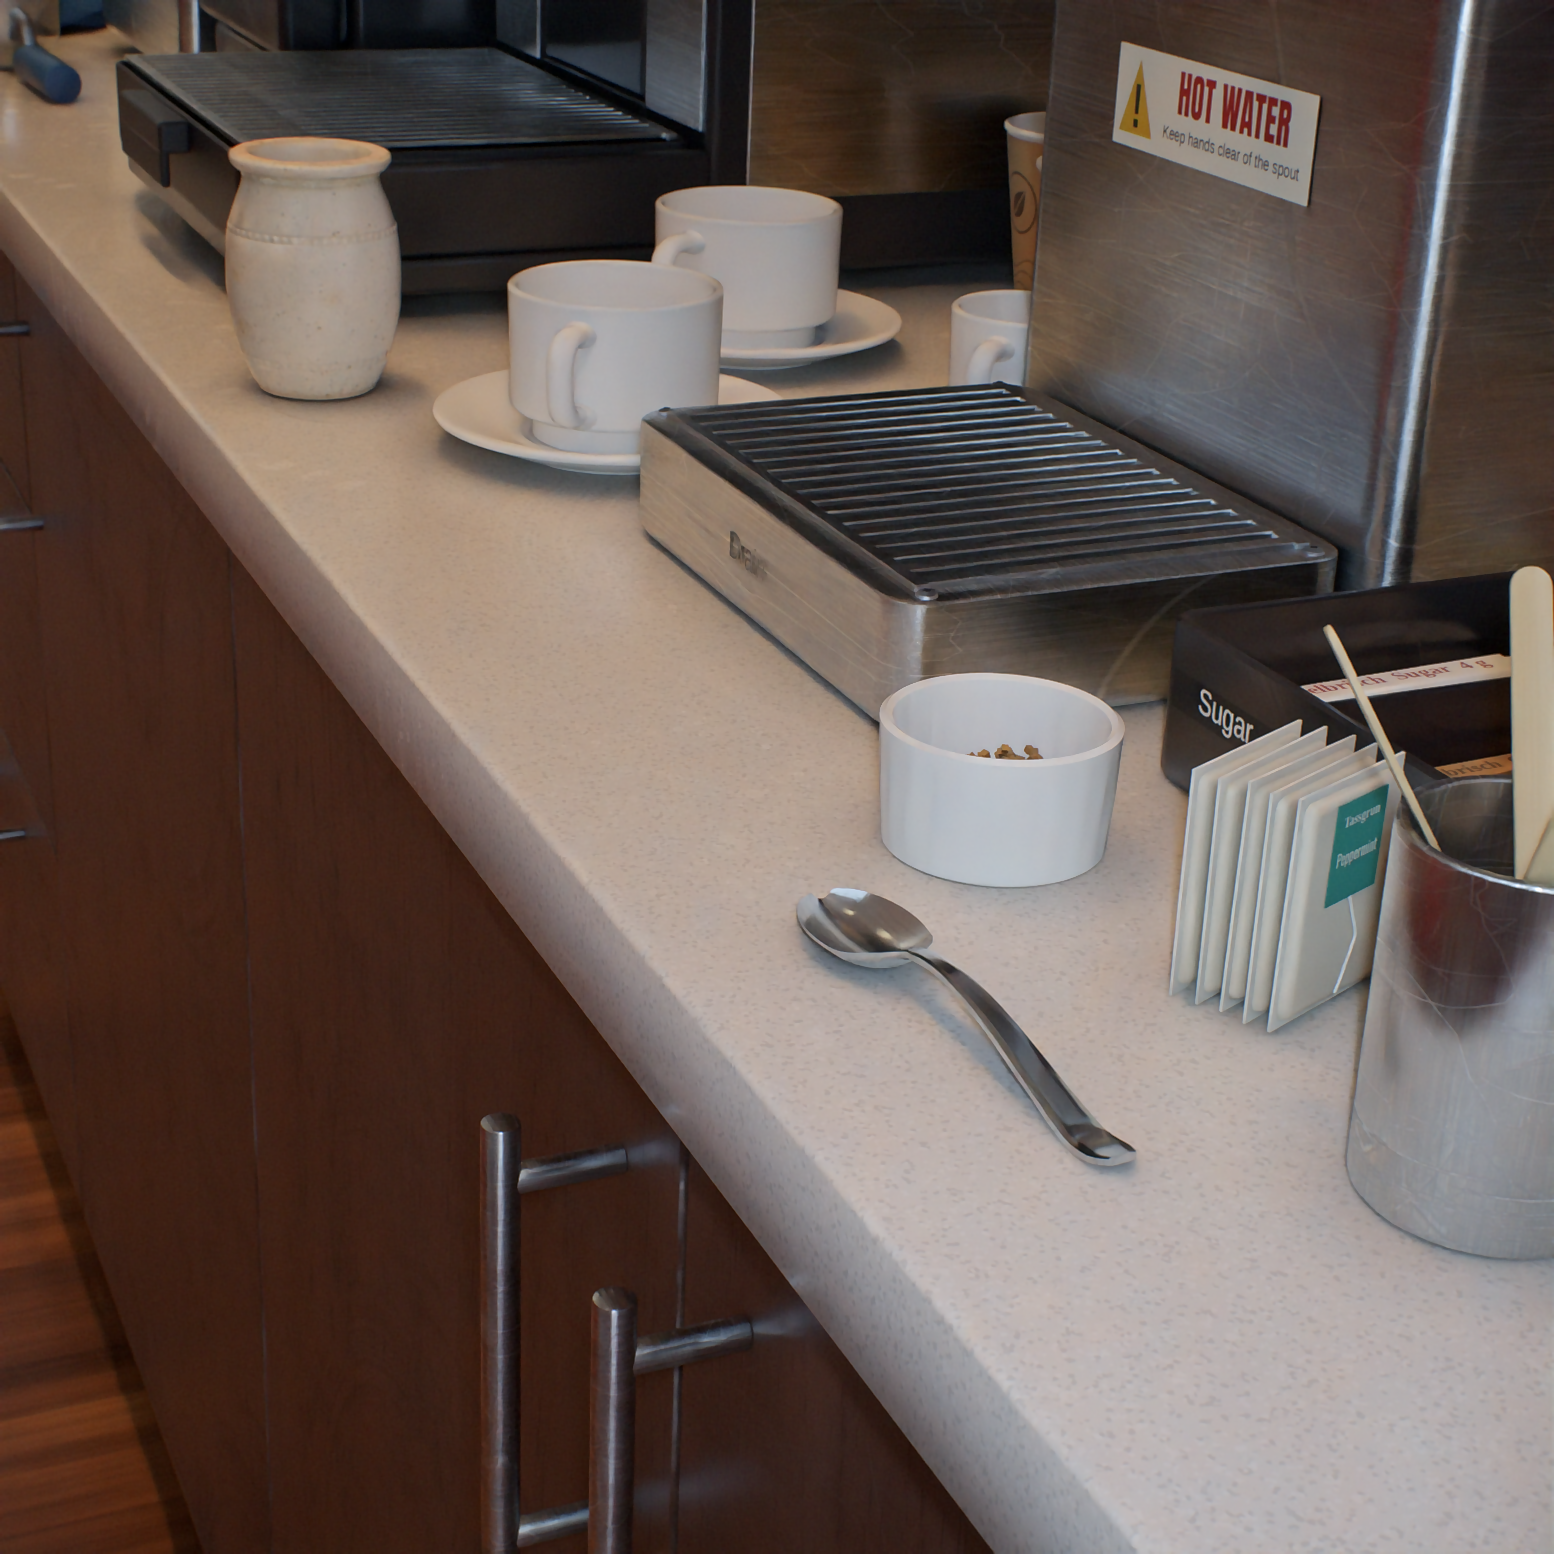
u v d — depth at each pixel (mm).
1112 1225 553
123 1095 1714
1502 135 783
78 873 1778
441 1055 968
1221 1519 467
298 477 1015
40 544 1747
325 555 931
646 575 924
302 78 1401
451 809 804
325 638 925
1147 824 743
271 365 1103
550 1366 888
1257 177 859
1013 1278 533
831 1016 632
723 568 893
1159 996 648
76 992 1861
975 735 748
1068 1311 523
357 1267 1141
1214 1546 460
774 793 753
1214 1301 529
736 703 816
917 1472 618
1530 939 517
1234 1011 642
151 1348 1738
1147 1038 628
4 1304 2046
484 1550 823
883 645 786
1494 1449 488
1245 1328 520
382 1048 1050
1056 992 648
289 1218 1264
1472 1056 531
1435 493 824
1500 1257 546
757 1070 607
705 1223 730
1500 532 840
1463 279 797
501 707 806
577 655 849
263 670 1166
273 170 1068
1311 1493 475
